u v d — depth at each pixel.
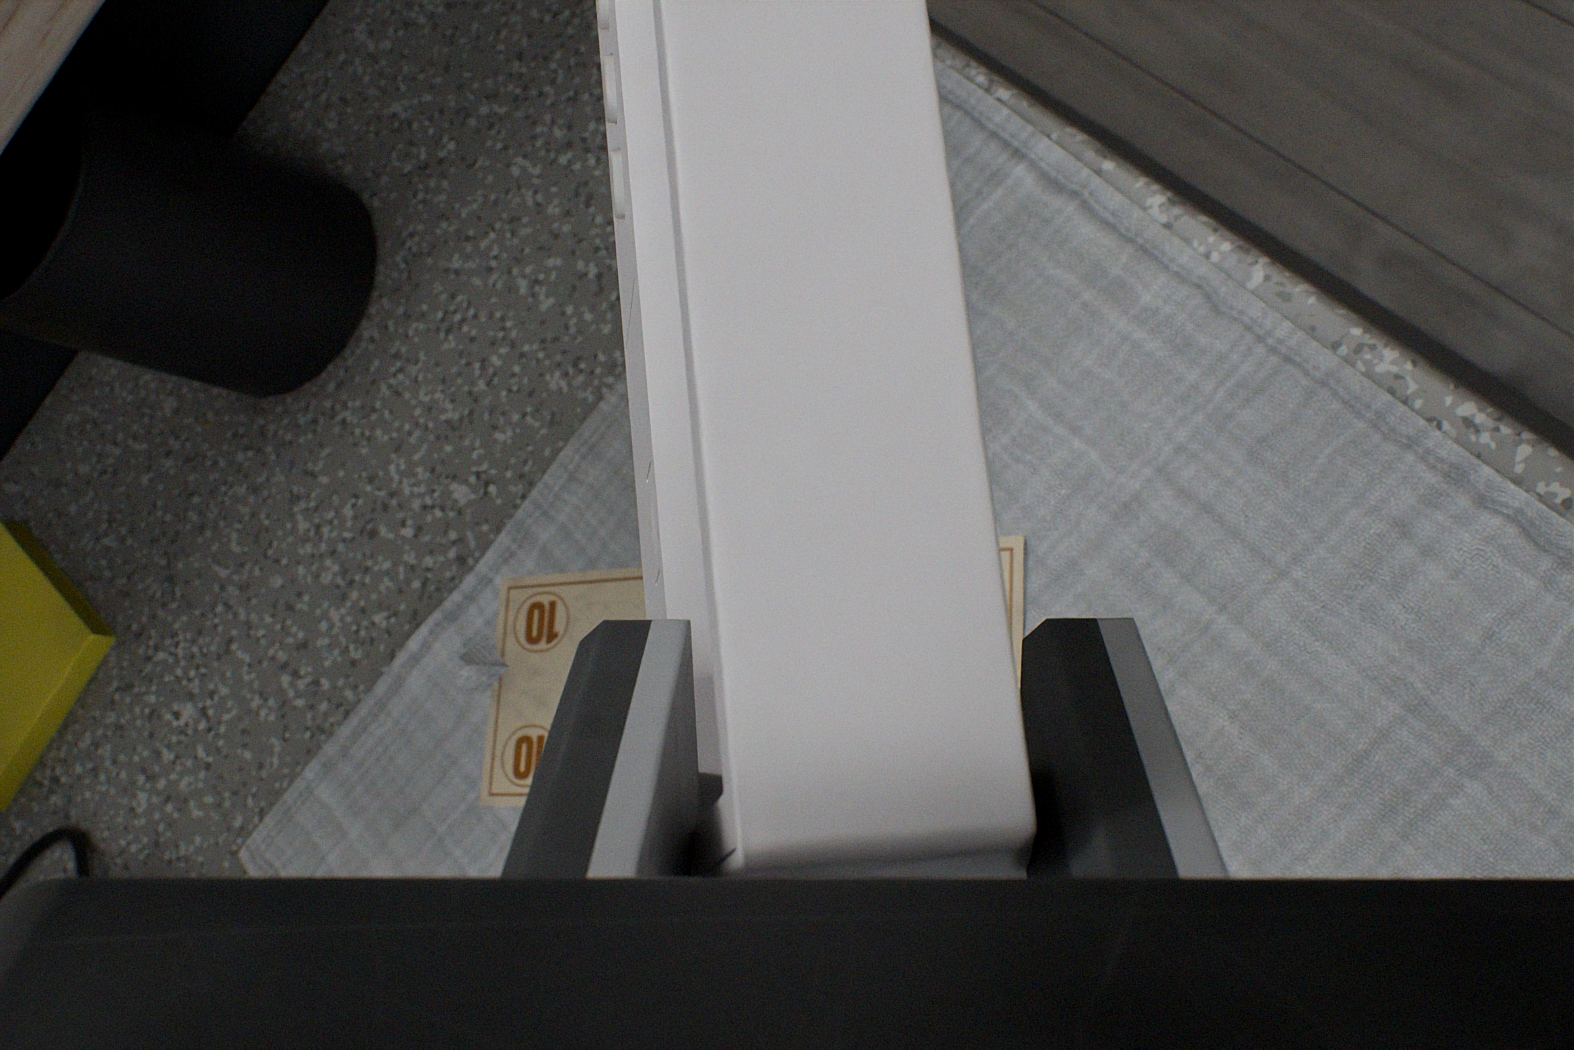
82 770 0.635
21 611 0.659
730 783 0.136
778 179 0.146
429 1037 0.098
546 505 0.539
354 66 0.636
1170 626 0.422
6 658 0.658
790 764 0.134
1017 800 0.133
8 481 0.698
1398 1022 0.097
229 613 0.610
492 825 0.523
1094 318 0.451
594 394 0.540
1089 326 0.451
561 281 0.557
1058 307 0.457
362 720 0.562
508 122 0.586
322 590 0.587
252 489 0.617
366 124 0.626
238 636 0.605
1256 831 0.400
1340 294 0.555
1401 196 1.401
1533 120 1.357
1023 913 0.106
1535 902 0.106
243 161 0.580
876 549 0.138
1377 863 0.385
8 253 0.596
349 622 0.576
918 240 0.144
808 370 0.142
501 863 0.518
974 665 0.136
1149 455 0.434
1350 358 0.413
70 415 0.685
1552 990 0.099
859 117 0.147
